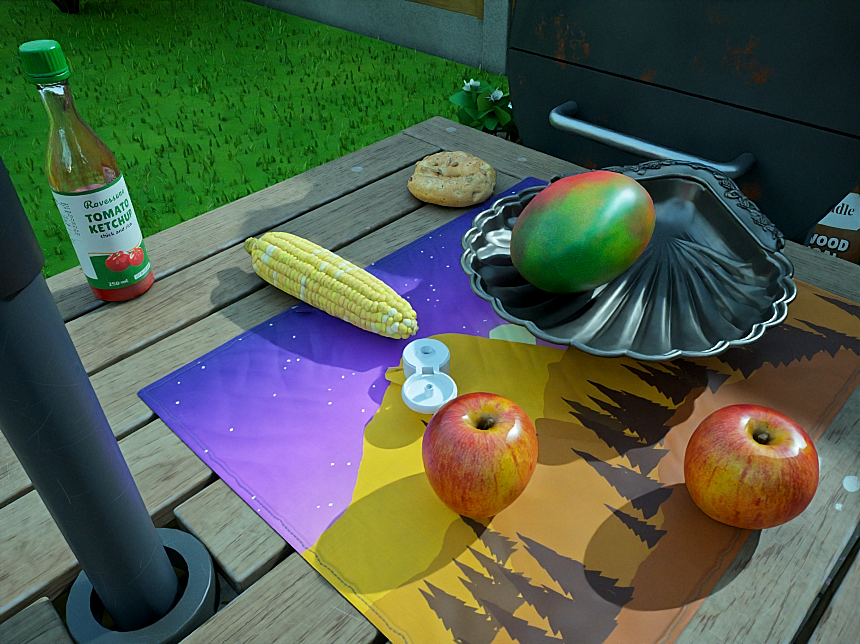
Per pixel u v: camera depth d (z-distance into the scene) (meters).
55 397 0.273
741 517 0.374
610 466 0.440
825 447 0.451
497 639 0.353
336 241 0.662
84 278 0.619
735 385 0.497
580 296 0.543
